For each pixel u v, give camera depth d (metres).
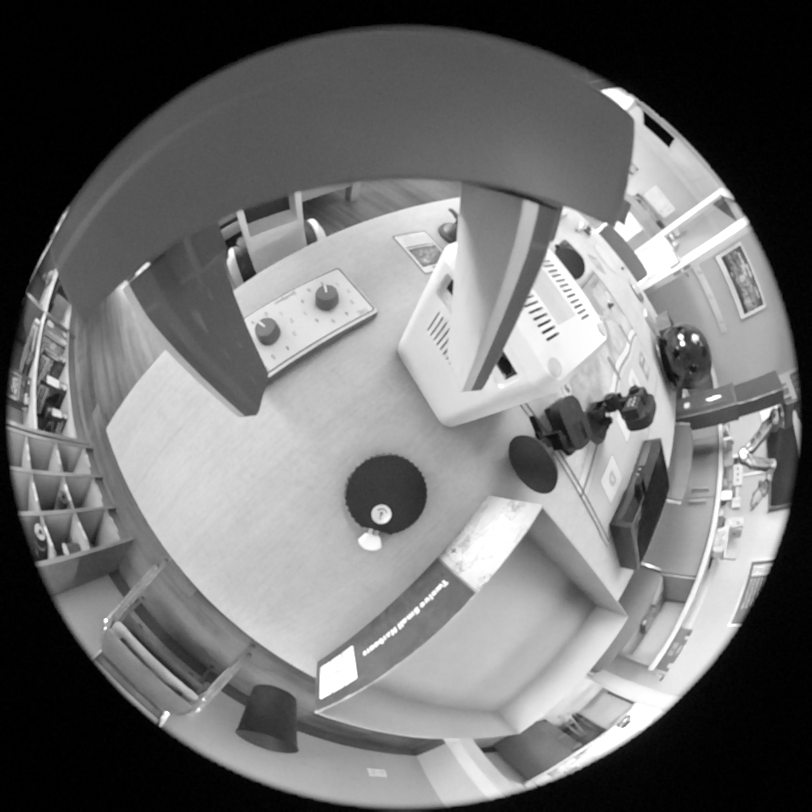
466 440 0.258
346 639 0.185
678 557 0.527
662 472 0.318
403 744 0.559
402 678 0.182
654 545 0.738
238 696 0.445
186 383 0.195
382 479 0.210
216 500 0.186
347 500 0.200
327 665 0.155
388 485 0.211
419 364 0.225
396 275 0.278
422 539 0.228
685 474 0.431
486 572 0.158
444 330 0.162
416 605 0.179
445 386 0.204
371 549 0.203
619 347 0.392
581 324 0.128
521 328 0.112
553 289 0.127
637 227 1.191
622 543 0.276
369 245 0.279
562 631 0.242
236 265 0.311
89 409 0.573
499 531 0.189
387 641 0.153
